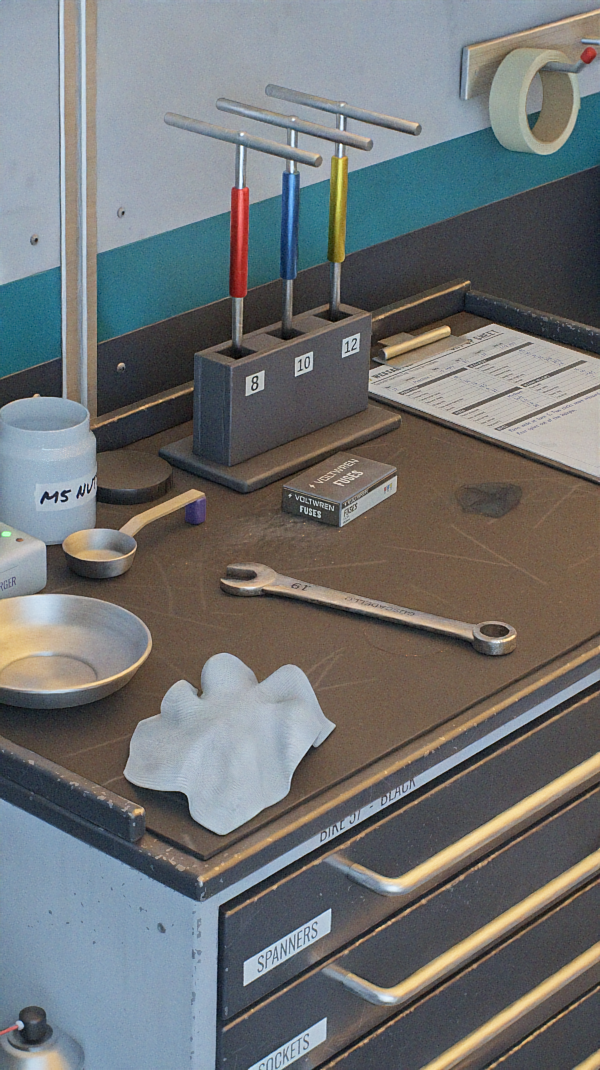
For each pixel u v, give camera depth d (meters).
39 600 1.840
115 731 1.734
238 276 2.062
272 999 1.693
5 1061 1.656
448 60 2.459
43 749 1.709
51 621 1.841
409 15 2.392
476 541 2.018
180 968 1.629
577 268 2.742
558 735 1.873
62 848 1.672
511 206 2.613
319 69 2.318
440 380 2.307
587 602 1.928
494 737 1.817
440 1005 1.862
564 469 2.142
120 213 2.174
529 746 1.846
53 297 2.146
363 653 1.845
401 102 2.423
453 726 1.762
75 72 2.088
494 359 2.357
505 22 2.510
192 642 1.852
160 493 2.072
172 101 2.183
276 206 2.330
